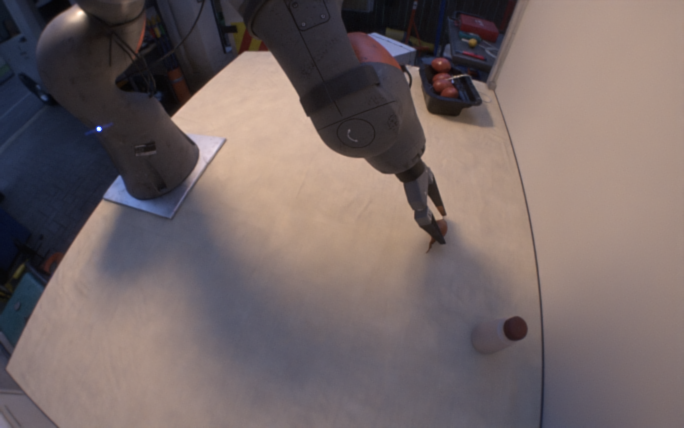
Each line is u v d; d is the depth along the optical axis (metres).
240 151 0.684
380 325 0.442
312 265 0.505
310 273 0.496
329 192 0.603
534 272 0.489
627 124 0.281
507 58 0.791
